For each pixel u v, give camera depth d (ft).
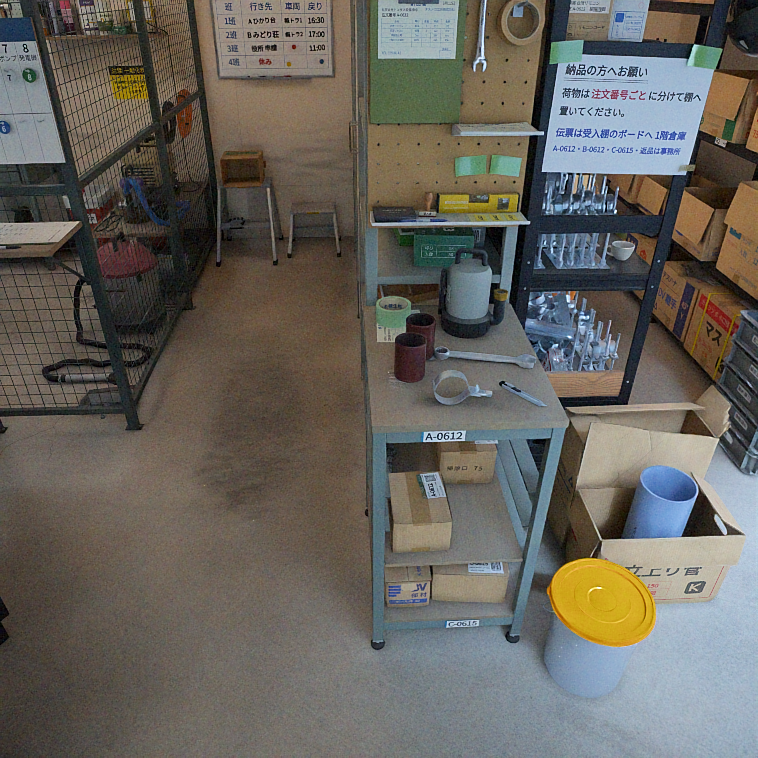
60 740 5.253
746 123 8.728
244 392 9.816
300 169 14.859
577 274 6.250
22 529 7.326
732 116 8.741
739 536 5.927
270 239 15.637
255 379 10.137
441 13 4.776
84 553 7.027
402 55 4.925
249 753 5.191
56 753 5.160
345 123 14.342
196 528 7.369
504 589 5.882
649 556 5.985
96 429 8.990
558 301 7.926
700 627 6.224
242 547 7.126
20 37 6.175
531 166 5.675
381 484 4.836
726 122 9.005
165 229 11.842
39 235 6.825
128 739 5.274
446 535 5.440
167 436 8.860
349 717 5.462
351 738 5.305
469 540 5.646
